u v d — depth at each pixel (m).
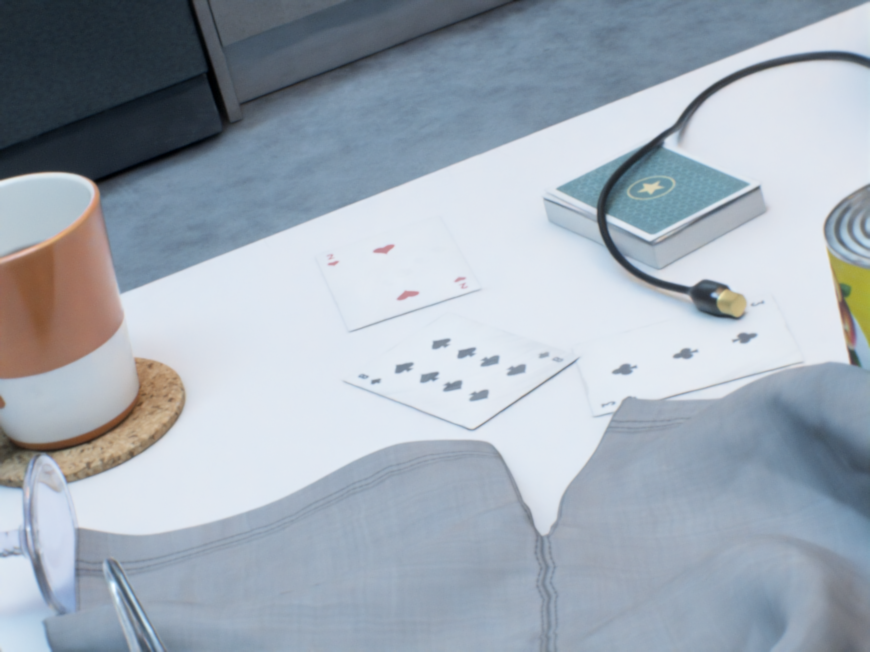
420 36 3.486
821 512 0.950
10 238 1.160
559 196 1.213
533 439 1.058
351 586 0.936
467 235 1.237
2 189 1.153
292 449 1.099
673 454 0.990
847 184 1.186
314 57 3.441
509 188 1.270
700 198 1.176
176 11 3.226
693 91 1.317
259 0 3.332
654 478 0.988
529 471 1.037
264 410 1.135
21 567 1.069
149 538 1.053
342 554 1.004
